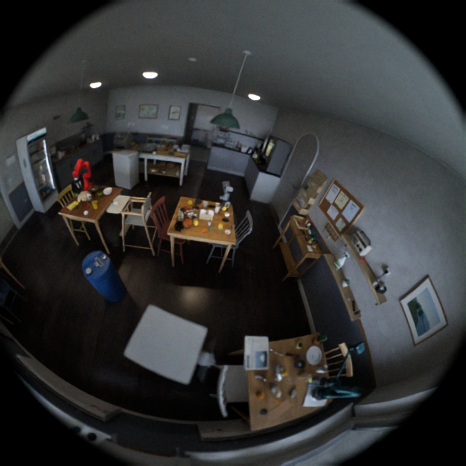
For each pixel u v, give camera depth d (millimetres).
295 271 2455
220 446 308
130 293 1672
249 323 1833
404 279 810
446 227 414
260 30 396
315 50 433
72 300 1216
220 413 863
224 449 271
